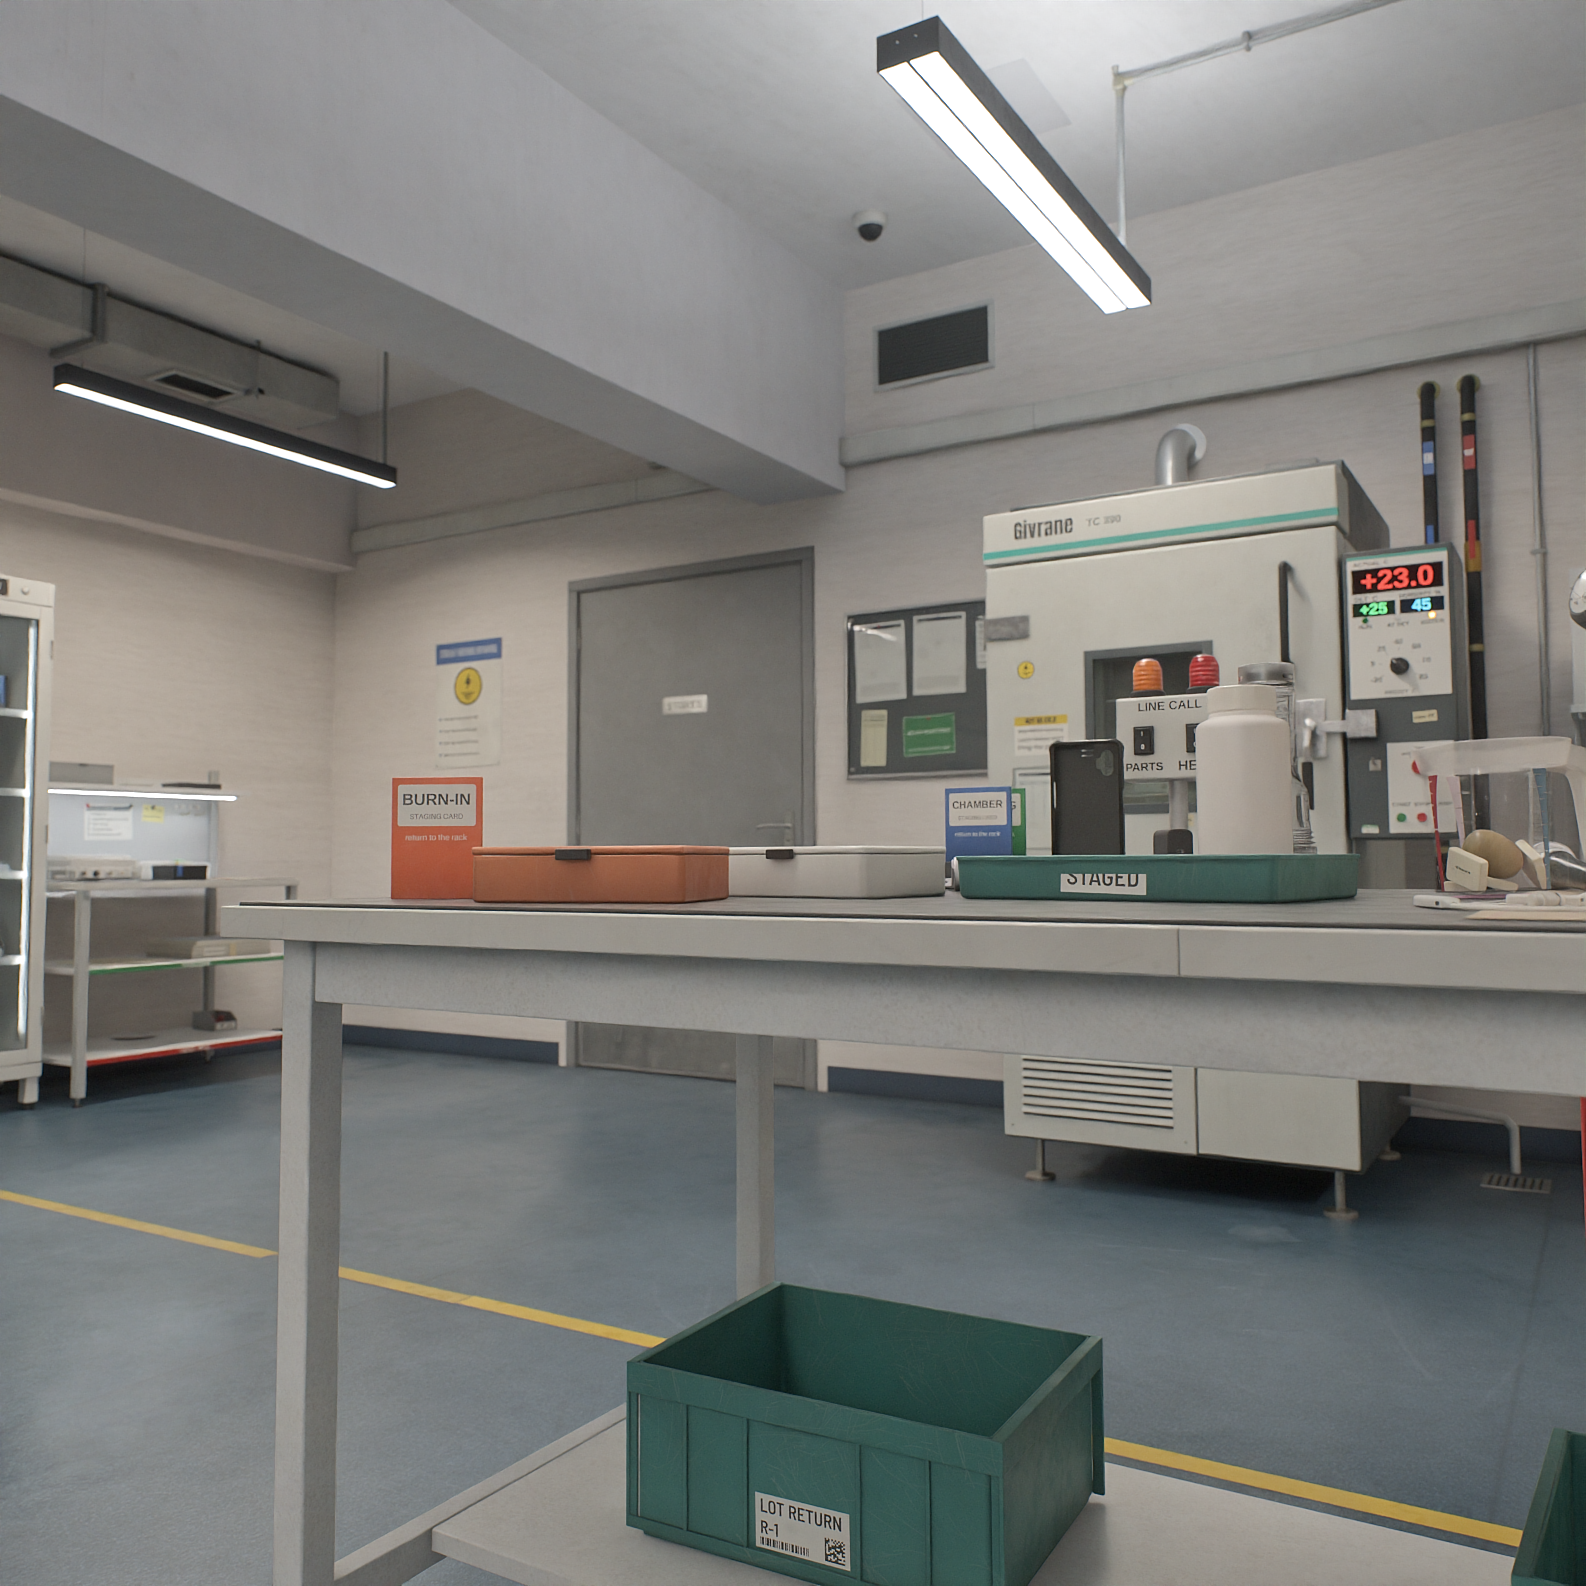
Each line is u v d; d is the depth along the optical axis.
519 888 1.195
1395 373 4.253
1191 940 0.805
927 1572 1.199
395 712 6.536
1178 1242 3.127
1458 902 0.933
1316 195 4.404
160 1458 2.018
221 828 6.199
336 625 6.788
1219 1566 1.290
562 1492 1.448
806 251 4.968
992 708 3.718
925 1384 1.520
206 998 5.991
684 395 4.370
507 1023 6.063
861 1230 3.241
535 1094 5.156
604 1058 5.766
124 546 5.842
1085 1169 3.867
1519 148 4.100
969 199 4.582
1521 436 4.060
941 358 5.071
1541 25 3.638
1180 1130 3.475
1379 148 4.265
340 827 6.701
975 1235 3.194
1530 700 4.014
